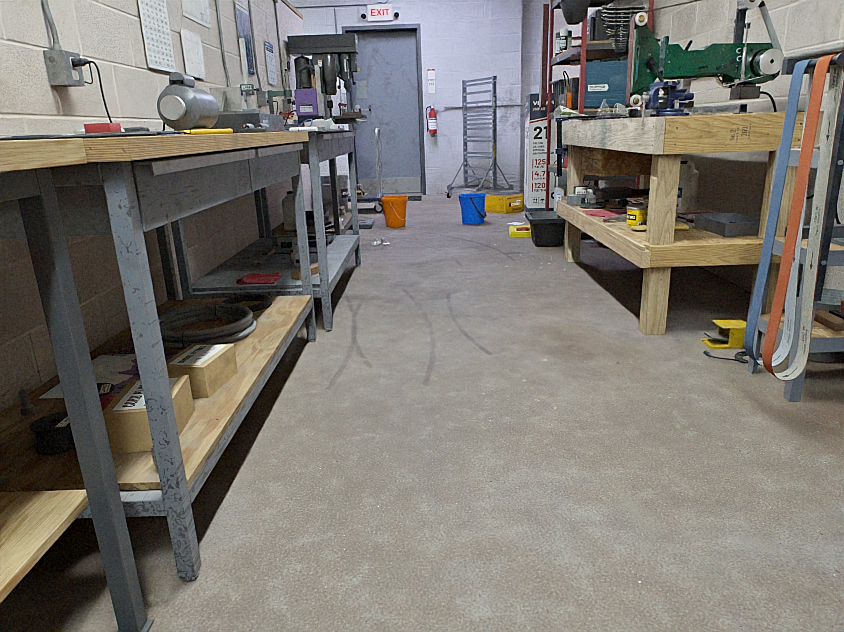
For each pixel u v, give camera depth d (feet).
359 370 7.757
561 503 4.894
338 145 10.733
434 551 4.395
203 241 10.551
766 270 5.740
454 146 27.040
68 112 6.641
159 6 8.966
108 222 3.565
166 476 3.929
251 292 9.157
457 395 6.931
